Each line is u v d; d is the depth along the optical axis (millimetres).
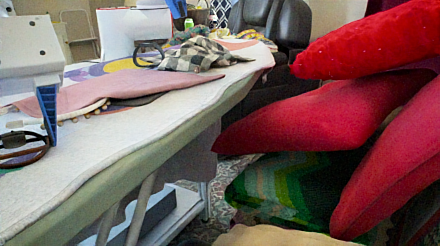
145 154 341
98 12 1071
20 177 294
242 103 1987
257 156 2140
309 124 562
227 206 1642
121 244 1142
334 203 629
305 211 619
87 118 425
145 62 795
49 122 355
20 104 454
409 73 672
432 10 442
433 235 453
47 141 338
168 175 1120
